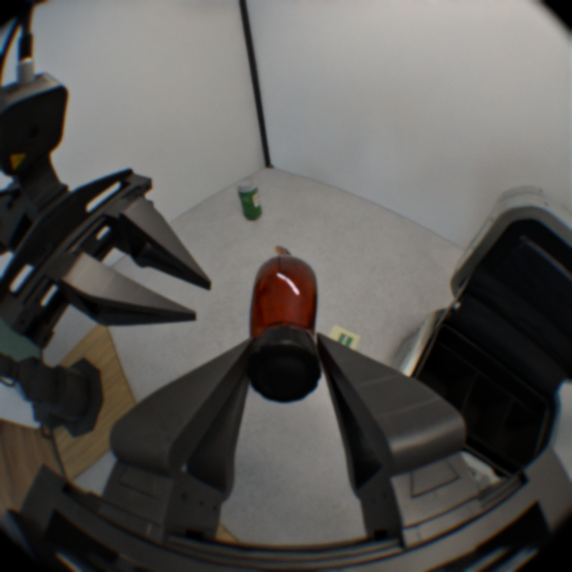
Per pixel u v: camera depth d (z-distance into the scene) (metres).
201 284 0.130
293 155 0.770
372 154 0.540
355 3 0.208
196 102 0.518
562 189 0.169
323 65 0.415
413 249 0.516
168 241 0.116
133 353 0.405
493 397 0.212
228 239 0.609
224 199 0.764
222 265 0.546
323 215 0.636
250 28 0.408
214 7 0.290
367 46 0.300
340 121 0.531
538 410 0.147
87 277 0.076
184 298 0.491
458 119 0.295
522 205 0.112
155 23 0.239
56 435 0.242
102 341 0.418
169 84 0.417
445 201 0.462
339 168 0.665
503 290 0.214
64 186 0.080
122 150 0.448
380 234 0.562
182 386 0.057
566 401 0.142
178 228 0.684
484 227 0.181
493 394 0.209
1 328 0.428
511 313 0.207
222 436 0.064
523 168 0.236
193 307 0.472
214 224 0.667
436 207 0.495
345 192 0.714
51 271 0.070
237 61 0.497
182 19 0.275
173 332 0.435
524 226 0.144
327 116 0.547
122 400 0.326
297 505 0.214
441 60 0.218
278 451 0.278
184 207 0.732
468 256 0.206
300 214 0.649
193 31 0.328
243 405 0.082
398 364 0.278
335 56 0.372
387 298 0.435
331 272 0.496
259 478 0.249
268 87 0.590
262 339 0.085
